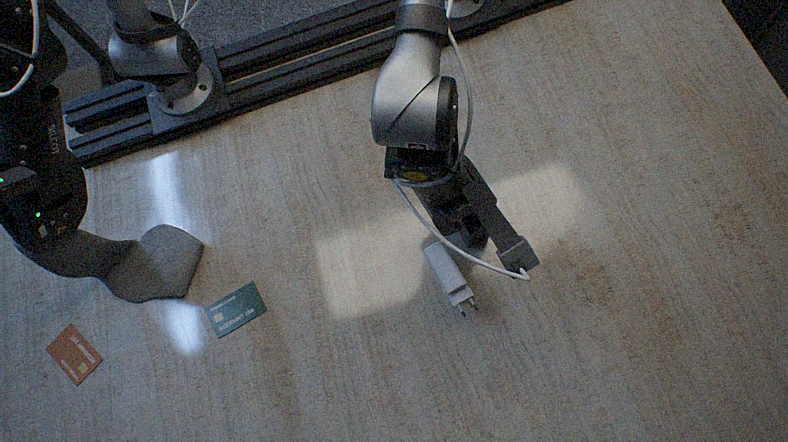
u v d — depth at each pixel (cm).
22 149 60.0
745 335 78.9
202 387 82.8
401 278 85.7
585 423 77.0
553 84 94.4
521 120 92.7
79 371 84.8
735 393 76.6
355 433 79.0
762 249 82.6
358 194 90.8
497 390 79.3
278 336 84.3
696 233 84.2
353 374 81.6
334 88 97.6
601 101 92.6
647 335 80.0
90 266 81.9
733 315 80.0
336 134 94.6
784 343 78.2
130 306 87.7
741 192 85.7
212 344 84.7
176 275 86.0
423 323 83.2
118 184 94.9
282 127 95.9
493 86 95.2
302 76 94.2
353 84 97.5
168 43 81.4
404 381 80.7
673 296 81.5
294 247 88.7
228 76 98.3
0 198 57.9
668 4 97.7
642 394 77.6
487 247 86.2
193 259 87.0
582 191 87.8
